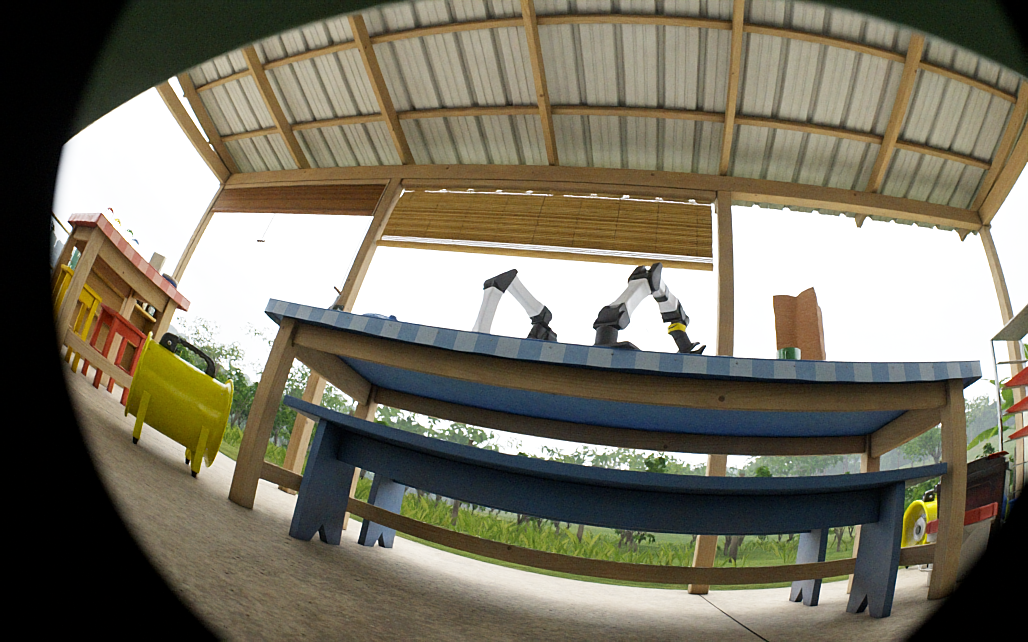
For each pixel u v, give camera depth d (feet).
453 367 4.276
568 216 9.818
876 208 8.834
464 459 3.773
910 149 8.254
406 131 11.224
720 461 6.642
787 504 3.356
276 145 12.318
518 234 9.726
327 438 4.021
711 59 8.314
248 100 11.045
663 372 3.922
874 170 8.911
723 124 9.461
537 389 4.066
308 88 10.438
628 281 5.083
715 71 8.503
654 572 3.827
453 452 3.690
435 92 10.182
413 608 2.444
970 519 2.747
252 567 1.807
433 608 2.616
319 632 1.339
